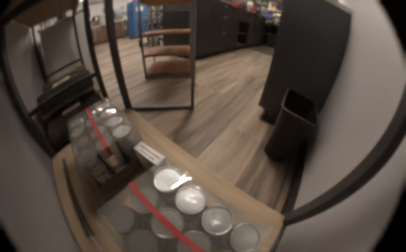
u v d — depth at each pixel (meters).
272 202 0.472
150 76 1.339
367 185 0.076
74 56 0.786
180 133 0.786
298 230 0.230
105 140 0.276
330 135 0.354
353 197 0.104
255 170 0.606
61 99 0.470
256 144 0.731
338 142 0.275
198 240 0.144
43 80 0.617
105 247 0.181
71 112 0.516
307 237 0.170
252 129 0.823
